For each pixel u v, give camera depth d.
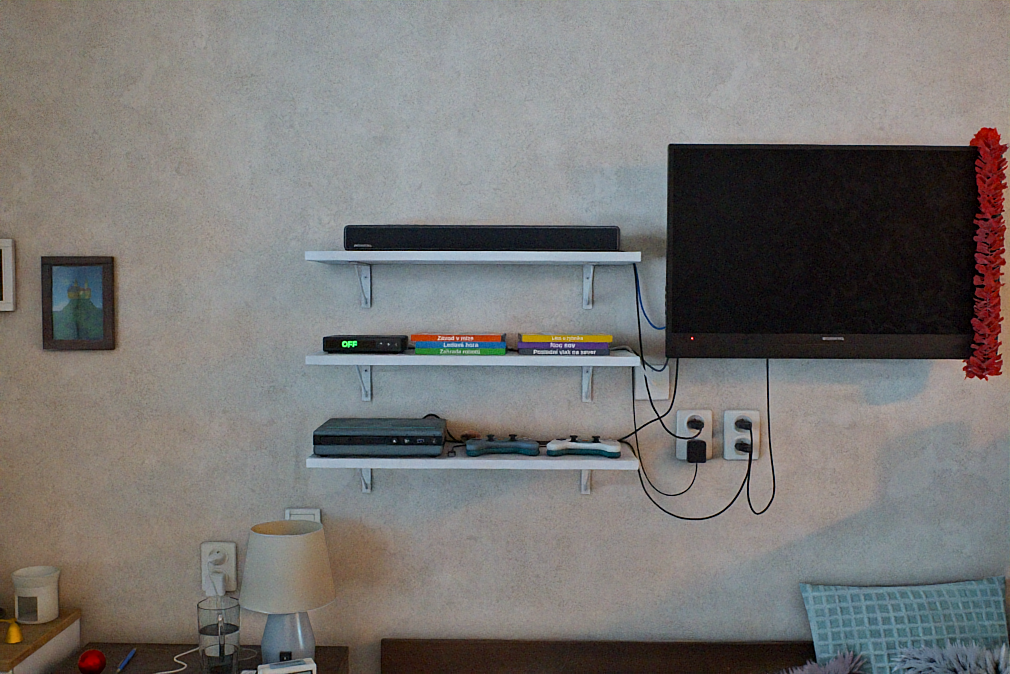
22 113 2.277
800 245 2.152
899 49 2.245
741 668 2.285
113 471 2.318
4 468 2.321
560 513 2.310
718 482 2.302
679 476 2.302
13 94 2.275
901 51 2.245
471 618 2.326
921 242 2.148
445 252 2.033
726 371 2.288
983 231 2.125
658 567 2.314
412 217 2.279
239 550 2.324
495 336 2.078
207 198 2.282
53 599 2.228
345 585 2.325
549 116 2.263
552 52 2.255
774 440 2.295
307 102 2.268
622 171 2.267
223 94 2.270
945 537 2.302
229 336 2.298
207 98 2.270
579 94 2.260
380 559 2.321
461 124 2.266
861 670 2.168
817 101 2.254
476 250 2.142
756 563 2.311
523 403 2.298
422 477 2.310
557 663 2.290
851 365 2.284
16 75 2.273
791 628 2.318
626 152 2.265
